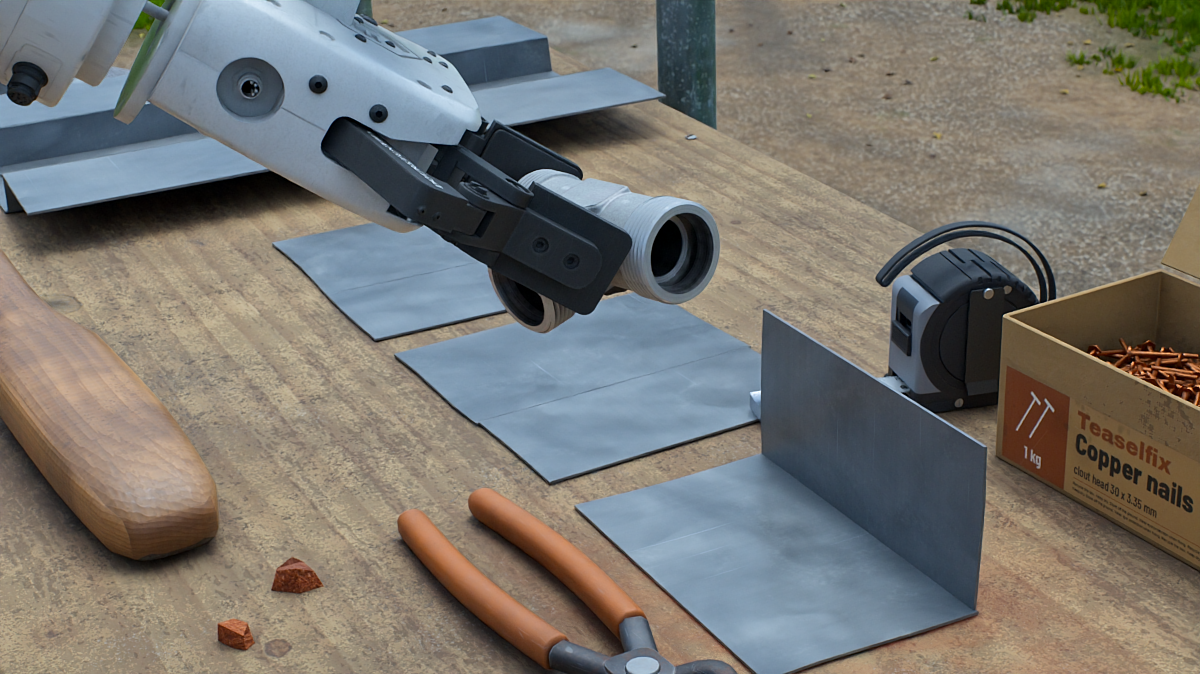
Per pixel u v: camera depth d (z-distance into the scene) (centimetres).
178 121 140.9
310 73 60.5
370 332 106.4
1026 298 93.9
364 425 96.3
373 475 91.3
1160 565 81.2
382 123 61.3
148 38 65.9
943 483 78.2
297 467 92.3
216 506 85.3
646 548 83.6
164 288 114.1
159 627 79.5
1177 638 76.1
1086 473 85.3
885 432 81.3
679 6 153.8
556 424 95.1
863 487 83.8
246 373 102.5
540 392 98.6
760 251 116.2
